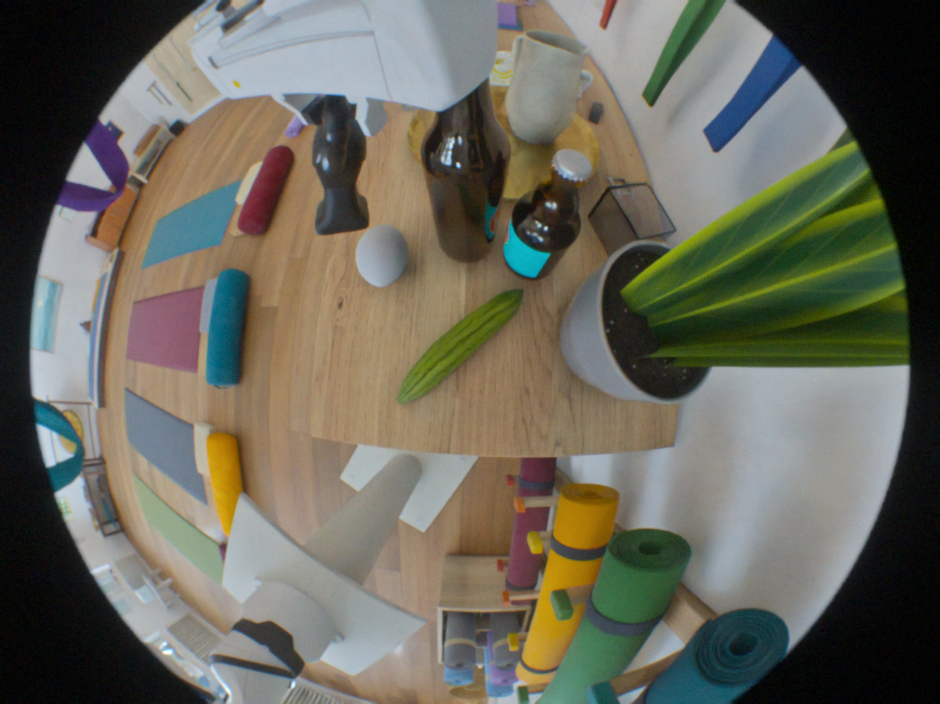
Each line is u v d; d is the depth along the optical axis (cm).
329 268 33.9
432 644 103.9
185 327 124.1
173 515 107.2
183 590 92.8
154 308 126.1
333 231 21.6
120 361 121.3
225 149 143.6
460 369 32.6
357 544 46.2
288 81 6.8
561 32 44.3
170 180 144.9
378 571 111.0
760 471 15.9
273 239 130.0
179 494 110.8
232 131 147.2
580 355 24.0
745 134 13.1
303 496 115.2
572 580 34.1
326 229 21.2
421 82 6.3
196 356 122.1
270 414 119.6
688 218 30.0
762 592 7.3
